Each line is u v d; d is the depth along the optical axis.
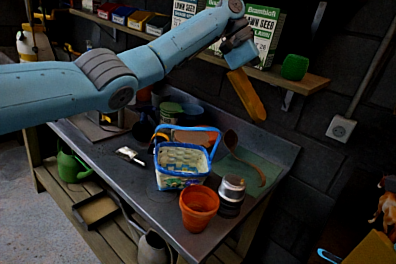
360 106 0.840
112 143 1.000
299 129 1.002
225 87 1.186
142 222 1.411
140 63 0.482
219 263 1.265
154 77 0.513
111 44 1.724
